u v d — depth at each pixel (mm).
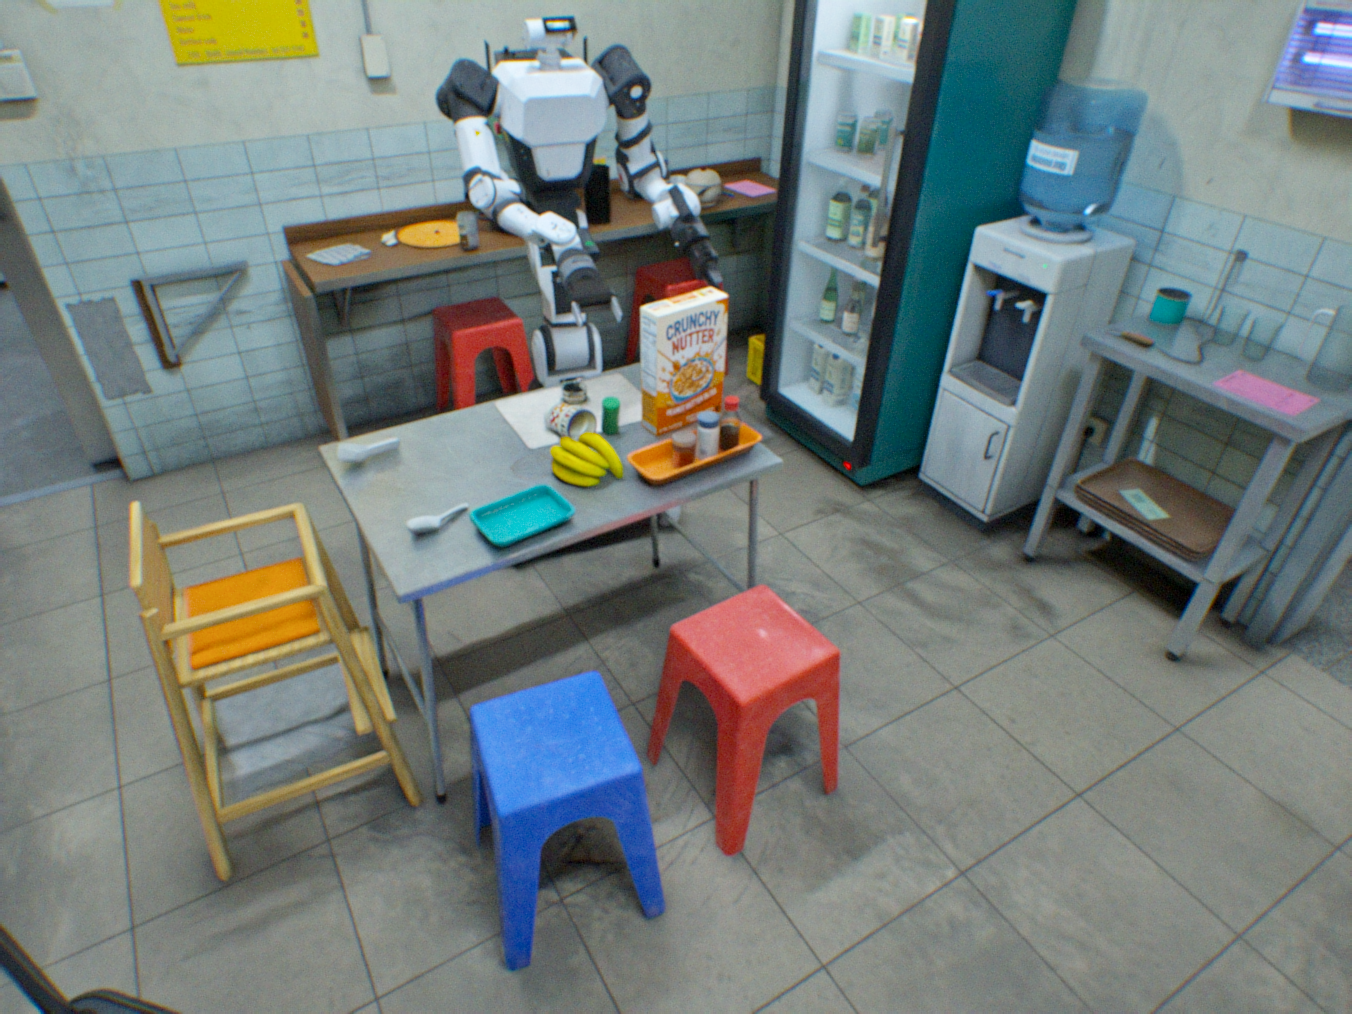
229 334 3009
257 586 1809
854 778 2090
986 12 2255
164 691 1584
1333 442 2143
